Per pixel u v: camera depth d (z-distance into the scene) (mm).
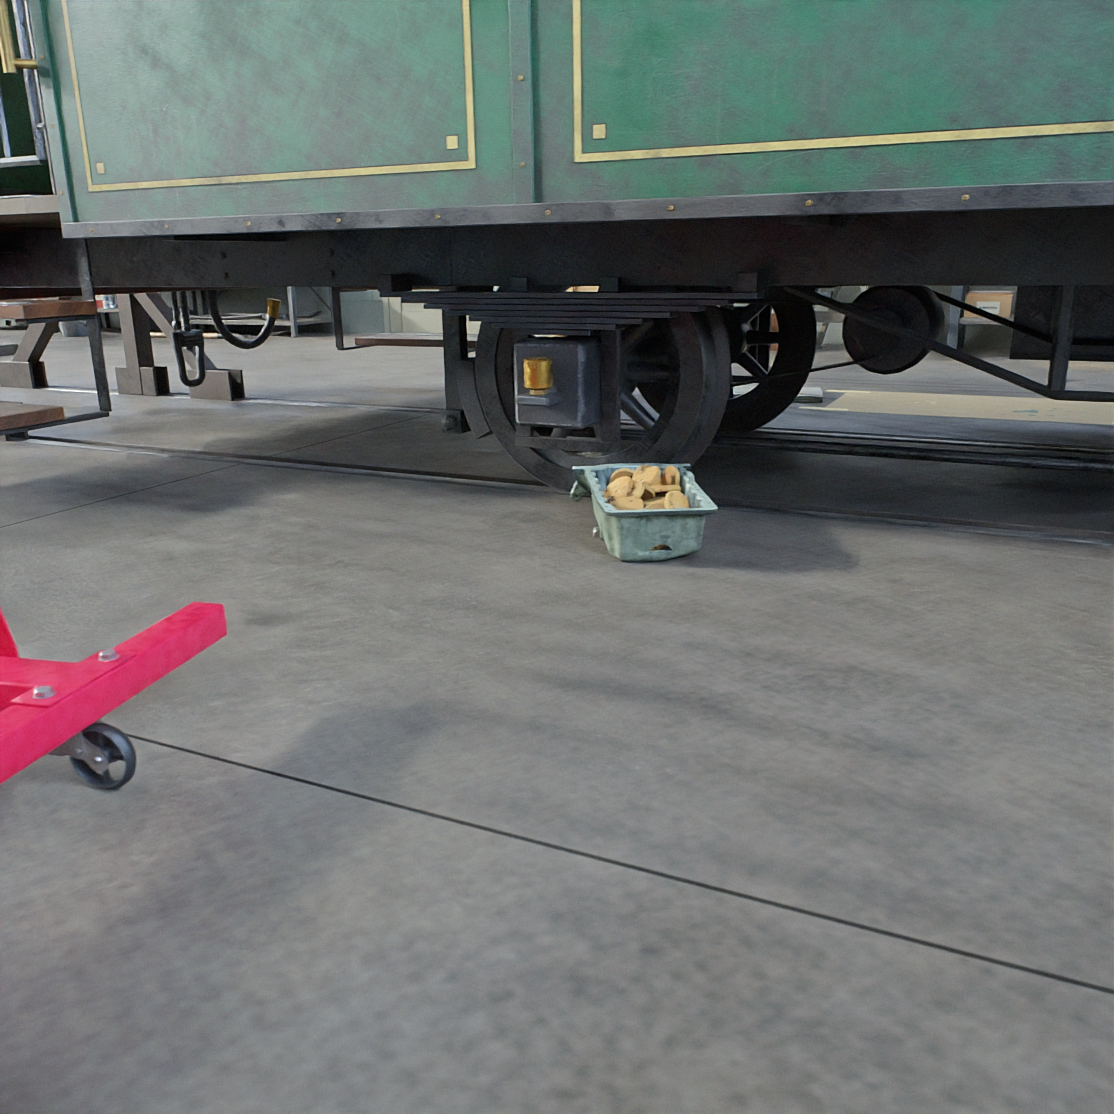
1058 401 3805
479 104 1757
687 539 1867
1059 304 1812
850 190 1528
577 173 1714
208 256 2607
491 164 1778
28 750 982
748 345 3256
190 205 2096
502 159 1766
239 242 2551
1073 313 1808
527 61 1692
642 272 2111
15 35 3016
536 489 2501
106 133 2143
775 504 2328
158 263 2687
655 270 2098
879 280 1912
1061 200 1409
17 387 4775
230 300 8411
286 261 2503
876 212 1520
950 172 1467
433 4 1744
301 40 1876
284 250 2496
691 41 1575
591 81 1660
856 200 1526
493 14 1702
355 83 1851
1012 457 2269
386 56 1809
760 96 1552
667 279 2092
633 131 1653
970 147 1447
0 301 2540
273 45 1905
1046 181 1418
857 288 6221
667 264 2083
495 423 2459
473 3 1712
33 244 2873
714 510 1834
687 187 1639
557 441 2280
